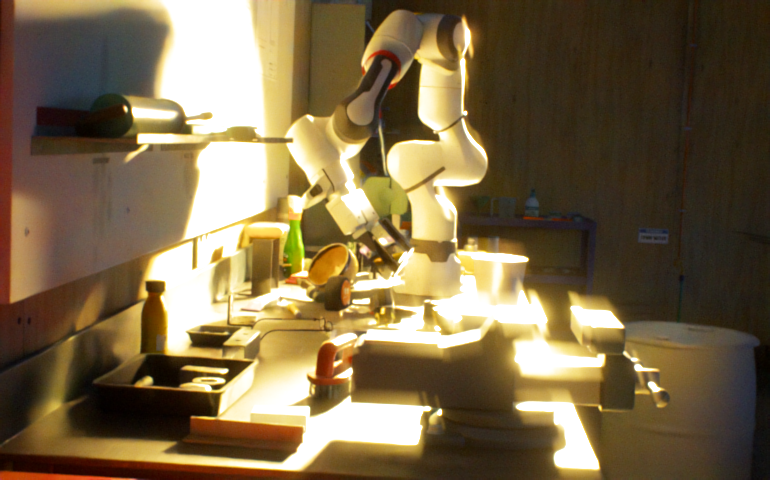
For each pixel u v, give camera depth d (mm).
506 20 7411
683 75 7366
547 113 7444
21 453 1458
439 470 1459
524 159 7479
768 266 7433
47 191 1552
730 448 3725
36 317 1646
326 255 2905
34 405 1604
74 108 1645
